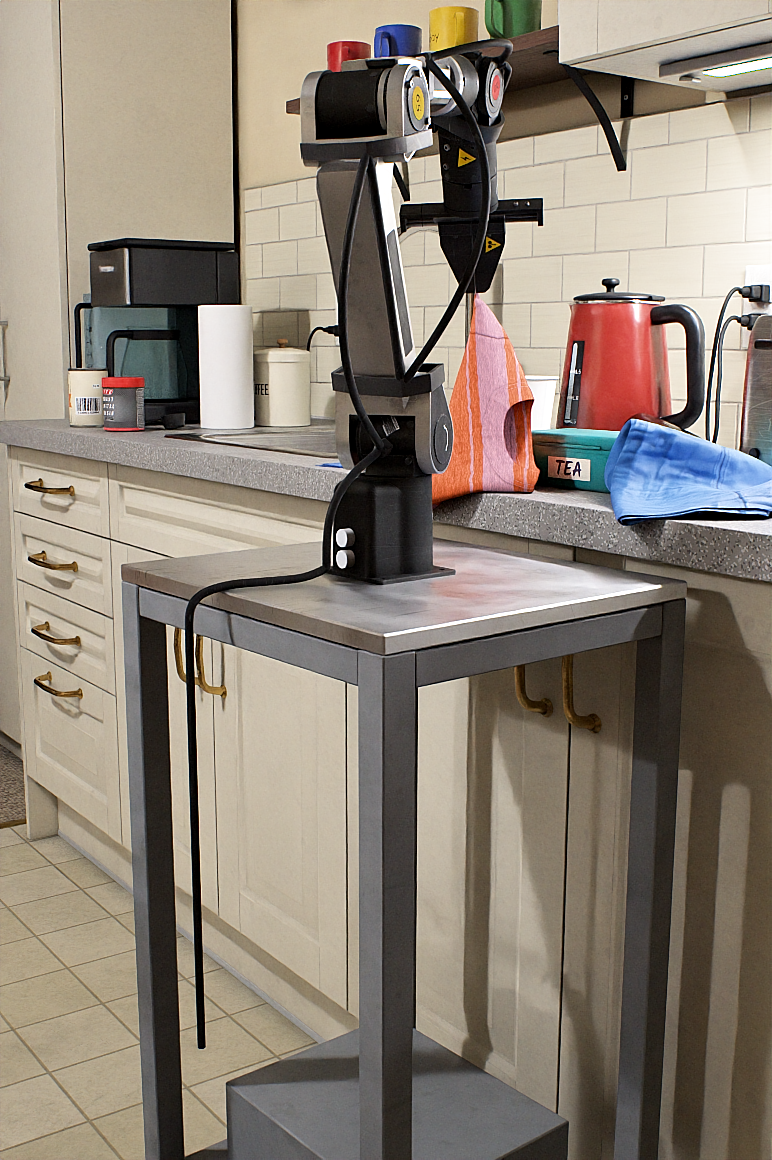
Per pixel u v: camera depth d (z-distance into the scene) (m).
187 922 2.372
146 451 2.061
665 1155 1.333
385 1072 1.009
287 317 2.836
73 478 2.444
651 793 1.184
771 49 1.505
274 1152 1.275
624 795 1.329
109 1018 2.088
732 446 1.883
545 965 1.451
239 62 2.910
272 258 2.862
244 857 2.032
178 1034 1.327
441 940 1.612
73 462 2.416
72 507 2.445
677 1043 1.297
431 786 1.596
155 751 1.263
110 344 2.512
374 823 0.979
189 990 2.183
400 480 1.156
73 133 2.713
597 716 1.341
